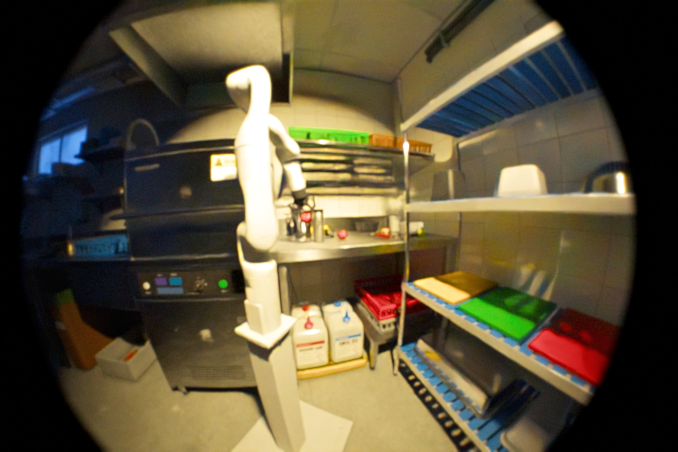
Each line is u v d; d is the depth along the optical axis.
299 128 0.897
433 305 0.680
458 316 0.549
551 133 0.438
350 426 0.656
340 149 1.016
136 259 0.615
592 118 0.259
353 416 0.719
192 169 0.640
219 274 0.698
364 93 1.510
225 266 0.702
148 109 1.082
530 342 0.314
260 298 0.435
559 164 0.435
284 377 0.482
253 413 0.718
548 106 0.383
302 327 1.029
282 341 0.482
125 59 0.640
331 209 1.558
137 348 0.993
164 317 0.656
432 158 1.141
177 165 0.622
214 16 0.532
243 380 0.772
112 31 0.319
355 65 1.319
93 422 0.334
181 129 1.192
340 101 1.470
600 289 0.291
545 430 0.205
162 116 1.130
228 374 0.750
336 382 0.951
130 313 1.158
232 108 1.273
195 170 0.644
